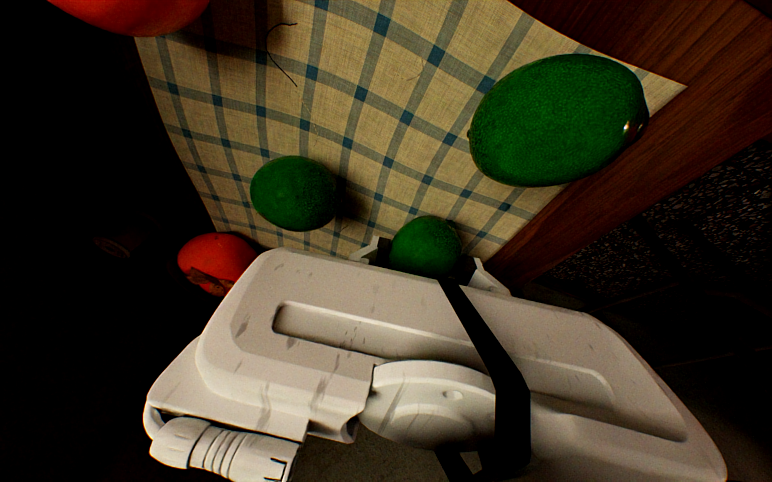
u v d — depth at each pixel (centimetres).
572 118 7.6
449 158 14.3
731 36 8.9
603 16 9.2
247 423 7.3
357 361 8.2
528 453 6.6
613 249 106.3
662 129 11.4
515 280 21.7
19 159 21.2
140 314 41.2
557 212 15.8
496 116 8.9
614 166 13.0
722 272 104.5
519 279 21.4
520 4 9.3
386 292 11.2
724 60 9.4
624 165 12.9
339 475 52.2
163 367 53.2
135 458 44.7
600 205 14.8
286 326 9.1
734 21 8.7
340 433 8.1
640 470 6.3
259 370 7.4
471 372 7.2
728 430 99.4
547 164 8.6
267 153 16.5
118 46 13.2
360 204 18.4
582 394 8.8
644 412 8.2
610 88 7.2
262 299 9.7
